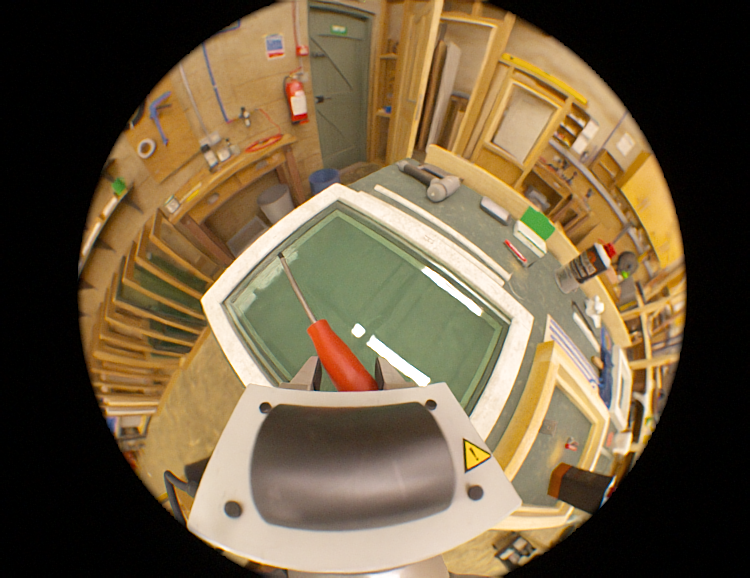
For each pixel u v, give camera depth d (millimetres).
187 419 607
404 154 1362
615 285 864
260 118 670
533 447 197
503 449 190
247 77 323
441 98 1422
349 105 1199
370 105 1281
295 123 859
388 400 71
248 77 328
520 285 371
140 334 502
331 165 1725
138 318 474
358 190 459
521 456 155
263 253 281
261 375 198
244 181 746
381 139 1888
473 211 472
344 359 118
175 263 743
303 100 712
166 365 587
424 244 315
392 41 548
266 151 693
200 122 333
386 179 497
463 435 50
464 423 56
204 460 341
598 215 1148
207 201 600
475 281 292
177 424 538
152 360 457
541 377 234
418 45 408
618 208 731
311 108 905
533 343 306
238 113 508
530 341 308
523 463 181
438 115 1731
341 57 617
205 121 361
